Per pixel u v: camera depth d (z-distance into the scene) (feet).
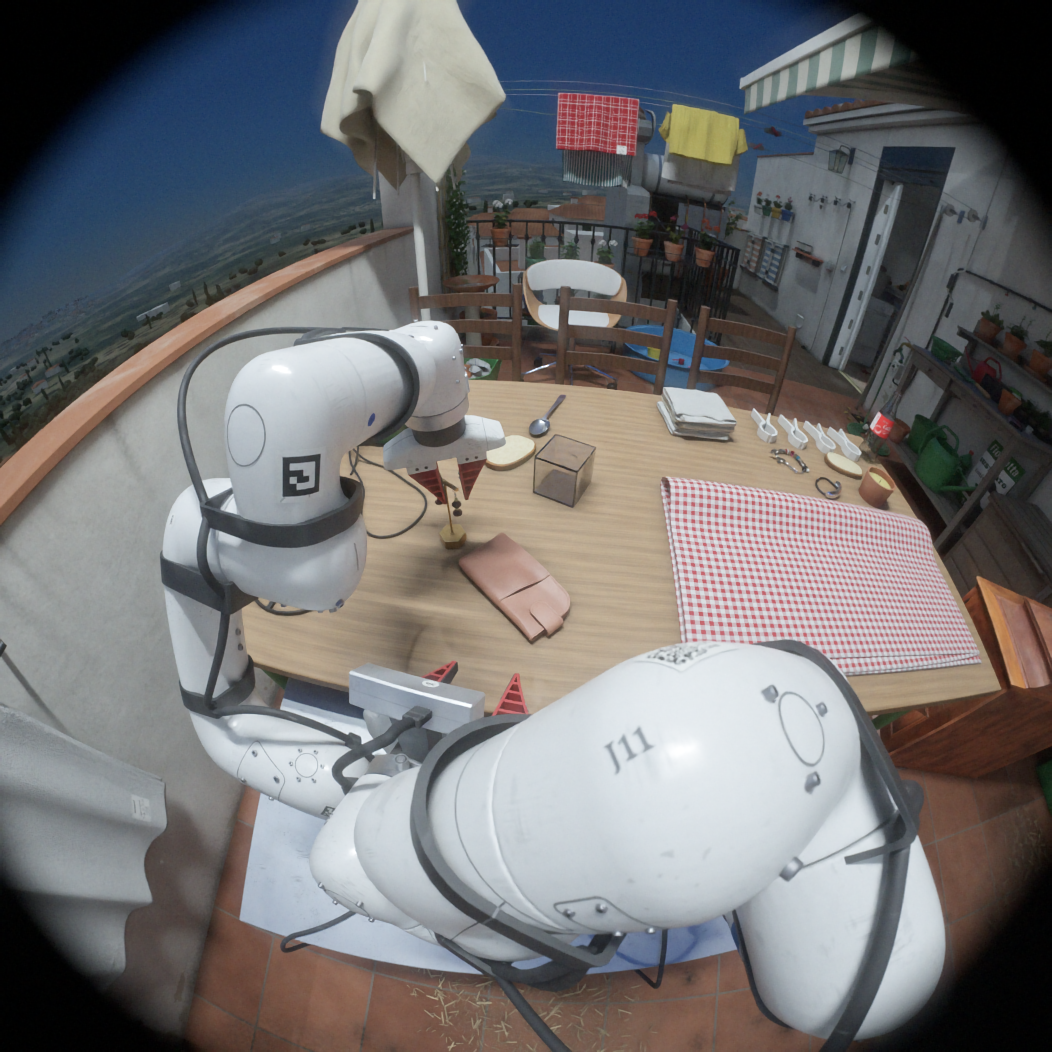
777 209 11.316
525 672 1.652
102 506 1.722
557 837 0.242
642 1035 1.684
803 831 0.206
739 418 3.057
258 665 1.631
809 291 10.940
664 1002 1.882
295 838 1.379
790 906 0.270
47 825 0.932
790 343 3.926
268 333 1.000
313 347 0.676
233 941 1.993
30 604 1.204
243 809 2.926
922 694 1.413
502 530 2.178
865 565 1.972
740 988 1.858
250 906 1.108
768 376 9.468
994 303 3.889
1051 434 3.125
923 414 6.526
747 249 15.004
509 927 0.267
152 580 2.200
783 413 8.088
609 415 2.963
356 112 2.695
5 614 1.042
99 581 1.718
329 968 2.022
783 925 0.265
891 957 0.173
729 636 1.708
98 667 1.663
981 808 2.371
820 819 0.223
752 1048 1.427
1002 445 4.308
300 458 0.625
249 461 0.600
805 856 0.290
